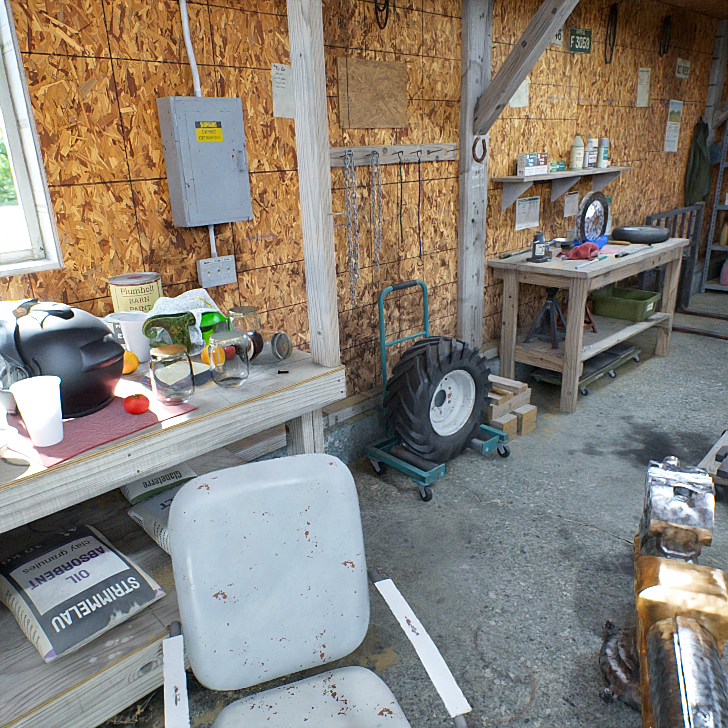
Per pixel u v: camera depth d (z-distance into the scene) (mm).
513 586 2267
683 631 1523
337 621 1446
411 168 3195
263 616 1390
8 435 1254
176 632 1333
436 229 3443
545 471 3049
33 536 1903
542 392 4009
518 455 3215
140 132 2199
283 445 2905
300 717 1324
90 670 1395
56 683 1364
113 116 2123
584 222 3797
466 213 3510
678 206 5791
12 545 1863
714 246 6165
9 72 1962
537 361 3817
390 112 2990
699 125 5586
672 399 3824
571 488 2891
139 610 1526
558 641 2010
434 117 3228
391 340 3391
